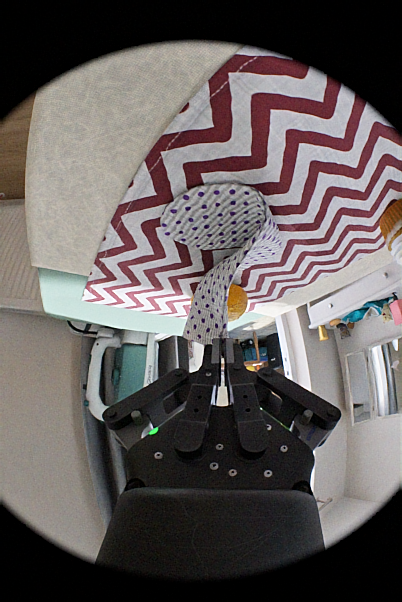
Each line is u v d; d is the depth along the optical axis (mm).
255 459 60
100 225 128
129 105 52
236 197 110
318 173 89
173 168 92
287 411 92
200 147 78
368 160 67
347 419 1126
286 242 160
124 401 96
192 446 63
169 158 85
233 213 125
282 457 58
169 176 97
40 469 408
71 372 626
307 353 1170
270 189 106
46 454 450
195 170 94
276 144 75
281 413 96
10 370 508
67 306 250
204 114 61
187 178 100
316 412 75
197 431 70
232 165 90
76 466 482
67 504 382
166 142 74
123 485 421
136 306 271
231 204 116
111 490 472
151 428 92
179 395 117
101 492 381
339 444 1010
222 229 140
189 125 66
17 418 453
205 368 119
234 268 131
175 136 71
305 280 233
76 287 206
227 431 76
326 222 132
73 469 471
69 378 614
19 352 552
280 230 145
